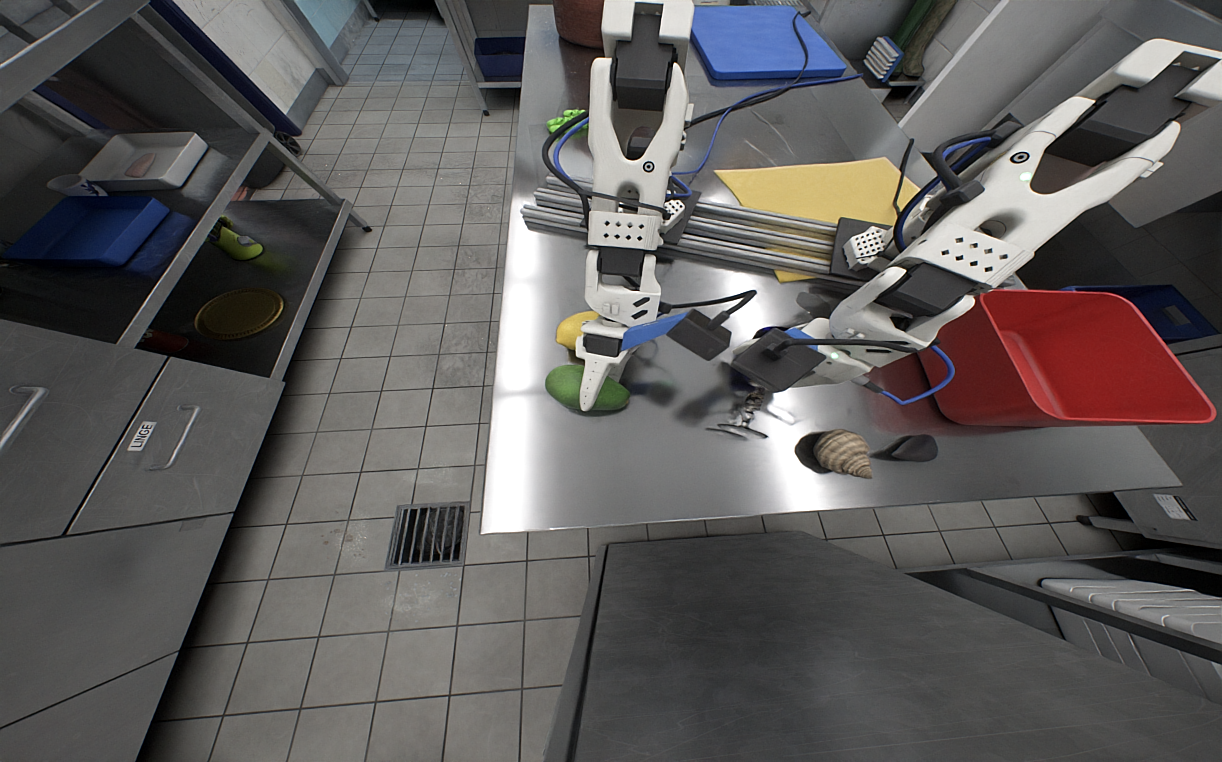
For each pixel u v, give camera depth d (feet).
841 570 2.251
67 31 2.272
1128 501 3.194
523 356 1.194
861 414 1.121
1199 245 3.946
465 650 3.026
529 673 2.964
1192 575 2.858
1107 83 0.532
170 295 3.980
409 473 3.699
